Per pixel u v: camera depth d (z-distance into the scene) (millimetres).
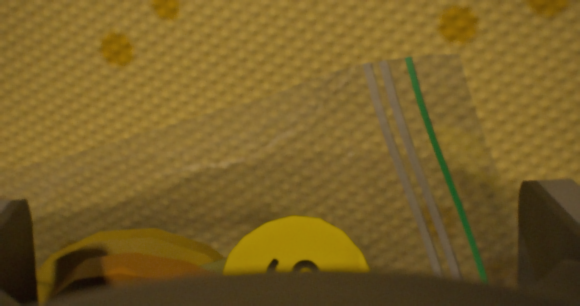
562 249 145
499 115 171
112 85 187
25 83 191
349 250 150
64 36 186
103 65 186
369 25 172
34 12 186
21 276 161
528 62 167
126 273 171
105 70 186
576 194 156
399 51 172
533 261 161
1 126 195
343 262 150
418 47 171
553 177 173
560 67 166
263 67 179
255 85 180
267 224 153
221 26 178
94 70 187
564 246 144
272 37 176
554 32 164
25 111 193
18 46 189
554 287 102
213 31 179
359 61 174
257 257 154
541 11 164
